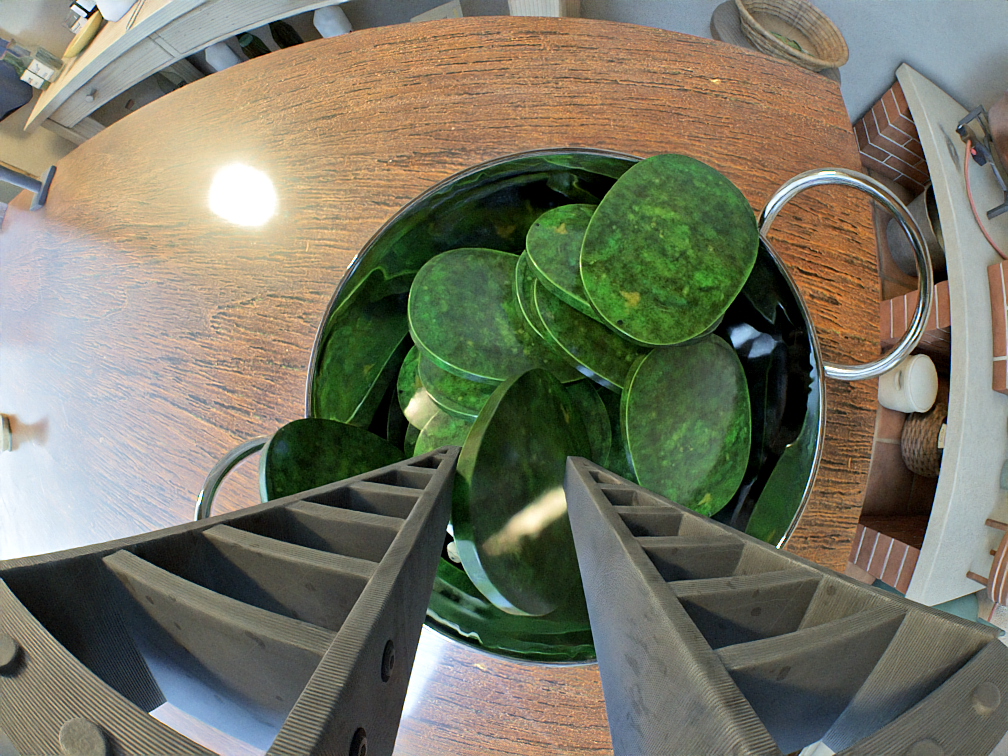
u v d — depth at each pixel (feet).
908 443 2.717
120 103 2.748
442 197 0.471
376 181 0.669
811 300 0.566
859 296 0.551
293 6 1.428
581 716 0.575
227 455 0.394
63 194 0.888
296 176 0.694
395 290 0.533
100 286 0.780
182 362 0.710
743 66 0.594
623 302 0.383
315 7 1.478
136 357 0.736
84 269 0.804
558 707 0.582
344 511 0.180
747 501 0.468
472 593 0.502
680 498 0.443
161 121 0.790
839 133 0.562
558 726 0.579
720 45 0.601
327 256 0.672
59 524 0.798
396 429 0.574
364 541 0.174
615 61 0.627
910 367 2.452
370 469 0.475
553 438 0.380
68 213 0.860
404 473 0.261
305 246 0.680
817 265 0.566
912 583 1.688
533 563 0.299
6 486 0.921
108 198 0.807
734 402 0.439
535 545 0.309
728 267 0.381
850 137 0.558
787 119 0.579
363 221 0.667
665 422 0.421
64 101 1.495
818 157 0.569
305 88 0.710
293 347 0.672
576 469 0.305
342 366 0.507
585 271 0.392
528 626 0.469
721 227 0.388
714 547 0.172
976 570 1.415
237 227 0.707
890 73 1.955
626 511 0.219
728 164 0.593
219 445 0.686
